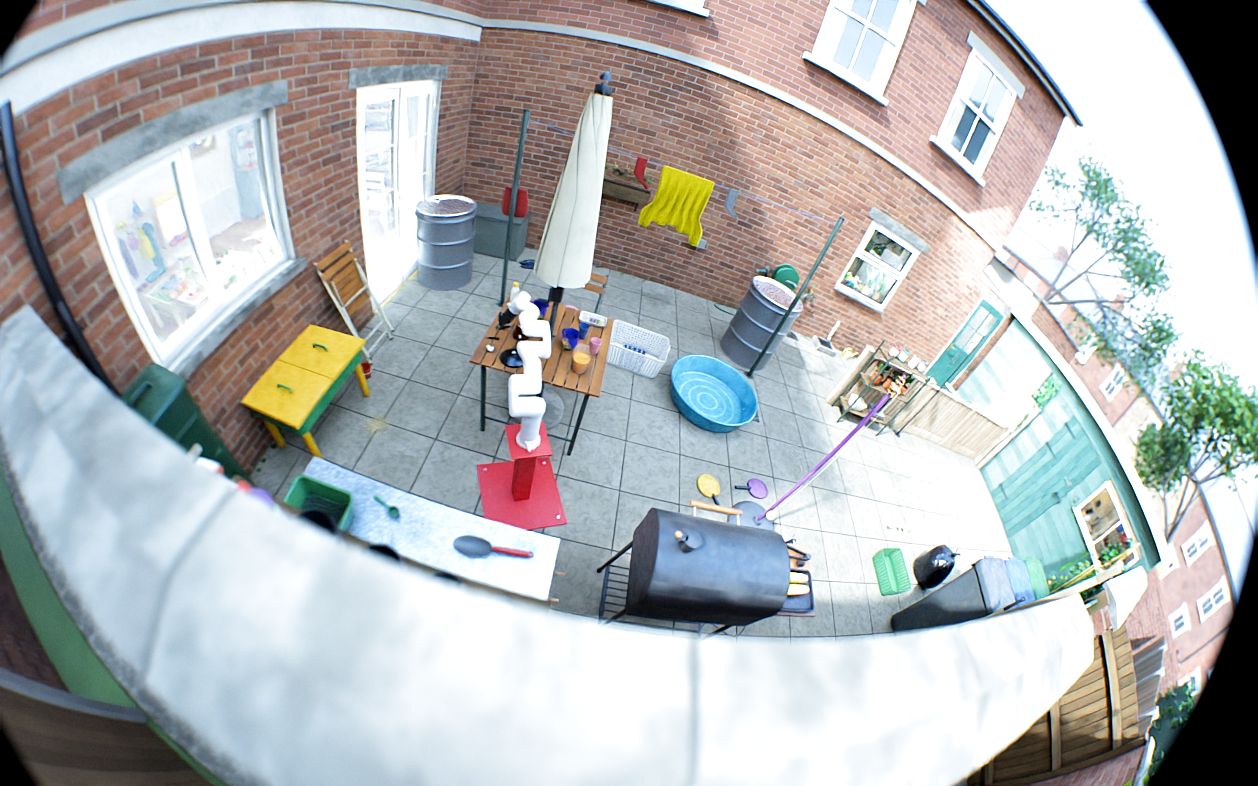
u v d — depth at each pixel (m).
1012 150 2.144
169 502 0.257
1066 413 2.465
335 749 0.182
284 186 1.610
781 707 0.285
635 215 4.275
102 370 0.676
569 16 2.683
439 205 3.353
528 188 4.207
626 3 2.517
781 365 4.259
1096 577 0.334
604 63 3.042
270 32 0.881
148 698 0.662
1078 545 1.797
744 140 3.387
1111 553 1.039
